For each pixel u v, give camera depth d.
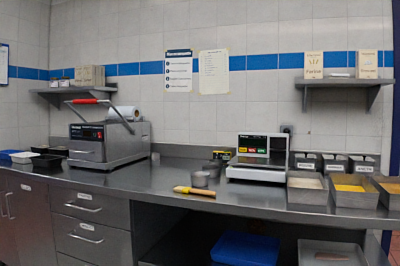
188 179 1.208
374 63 1.196
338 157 1.391
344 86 1.335
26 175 1.249
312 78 1.292
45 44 2.034
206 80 1.638
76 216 1.170
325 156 1.413
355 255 1.127
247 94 1.562
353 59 1.365
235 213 0.898
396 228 0.735
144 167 1.442
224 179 1.212
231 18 1.563
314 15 1.413
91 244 1.152
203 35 1.627
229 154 1.539
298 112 1.475
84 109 1.973
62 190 1.188
